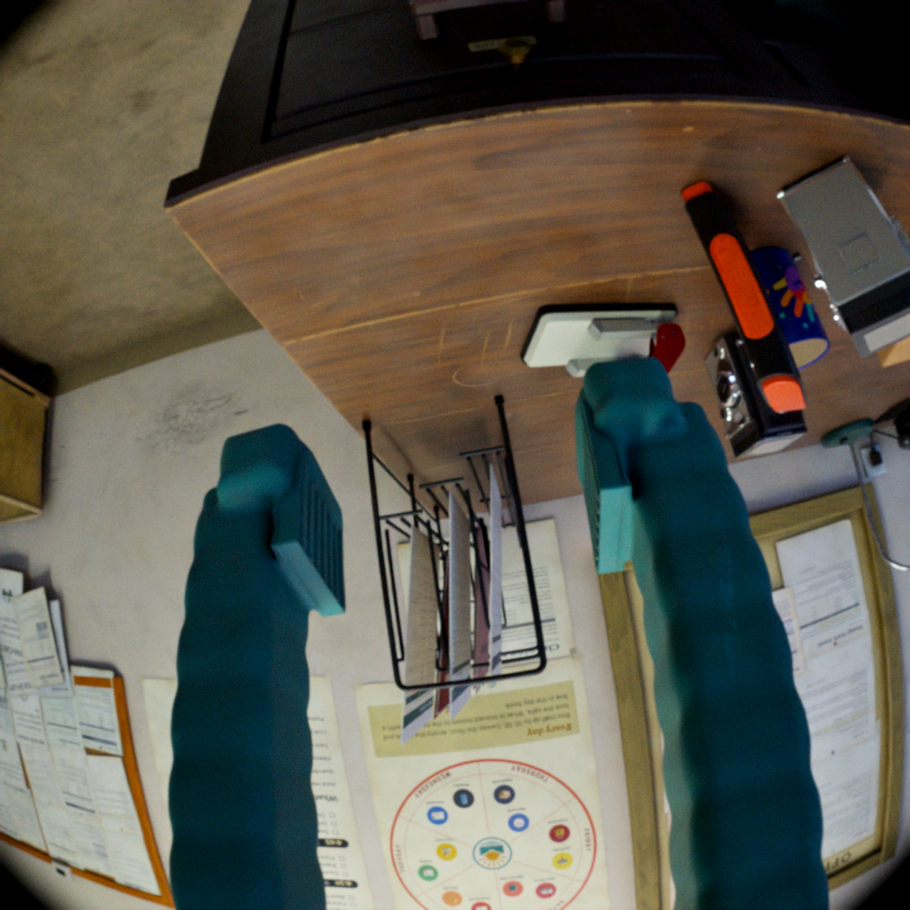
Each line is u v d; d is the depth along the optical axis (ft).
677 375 2.323
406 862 3.721
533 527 4.438
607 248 1.413
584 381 0.505
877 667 3.523
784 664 0.298
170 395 5.360
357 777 4.022
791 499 4.169
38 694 4.486
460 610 2.391
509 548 4.420
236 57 1.249
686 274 1.561
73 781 4.168
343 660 4.342
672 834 0.294
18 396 4.868
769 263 1.404
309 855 0.325
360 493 4.742
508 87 0.959
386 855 3.760
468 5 1.014
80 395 5.615
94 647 4.664
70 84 2.375
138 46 2.339
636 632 4.039
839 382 2.688
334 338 1.678
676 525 0.397
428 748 4.027
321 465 4.868
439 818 3.824
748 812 0.235
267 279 1.339
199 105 3.007
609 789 3.720
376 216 1.193
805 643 3.731
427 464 3.031
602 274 1.533
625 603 4.043
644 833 3.434
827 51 0.998
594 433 0.469
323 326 1.603
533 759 3.887
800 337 1.326
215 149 1.093
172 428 5.235
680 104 0.915
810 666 3.667
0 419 4.513
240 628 0.400
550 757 3.873
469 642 2.675
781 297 1.371
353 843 3.823
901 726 3.210
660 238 1.380
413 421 2.420
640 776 3.604
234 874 0.256
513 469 2.187
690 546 0.380
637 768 3.630
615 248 1.415
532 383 2.215
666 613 0.360
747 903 0.192
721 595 0.347
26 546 5.152
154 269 4.571
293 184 1.044
